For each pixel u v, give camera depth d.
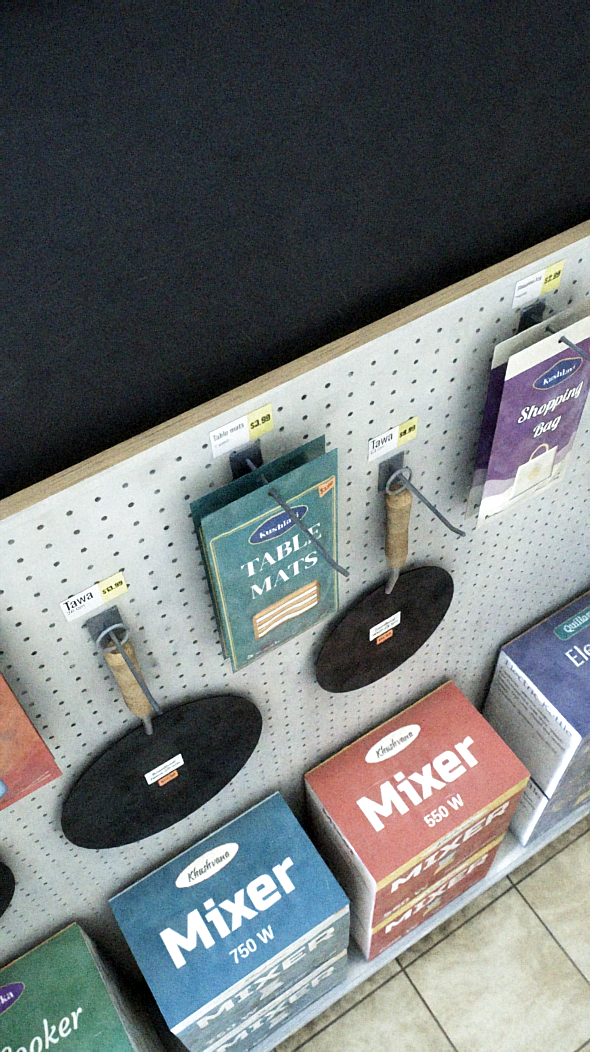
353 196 0.712
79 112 0.543
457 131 0.727
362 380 0.816
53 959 1.252
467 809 1.351
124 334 0.677
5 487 0.714
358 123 0.666
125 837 1.159
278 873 1.308
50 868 1.142
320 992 1.647
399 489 0.954
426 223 0.780
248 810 1.367
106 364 0.687
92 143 0.561
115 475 0.718
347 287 0.779
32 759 0.843
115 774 1.044
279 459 0.784
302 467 0.776
